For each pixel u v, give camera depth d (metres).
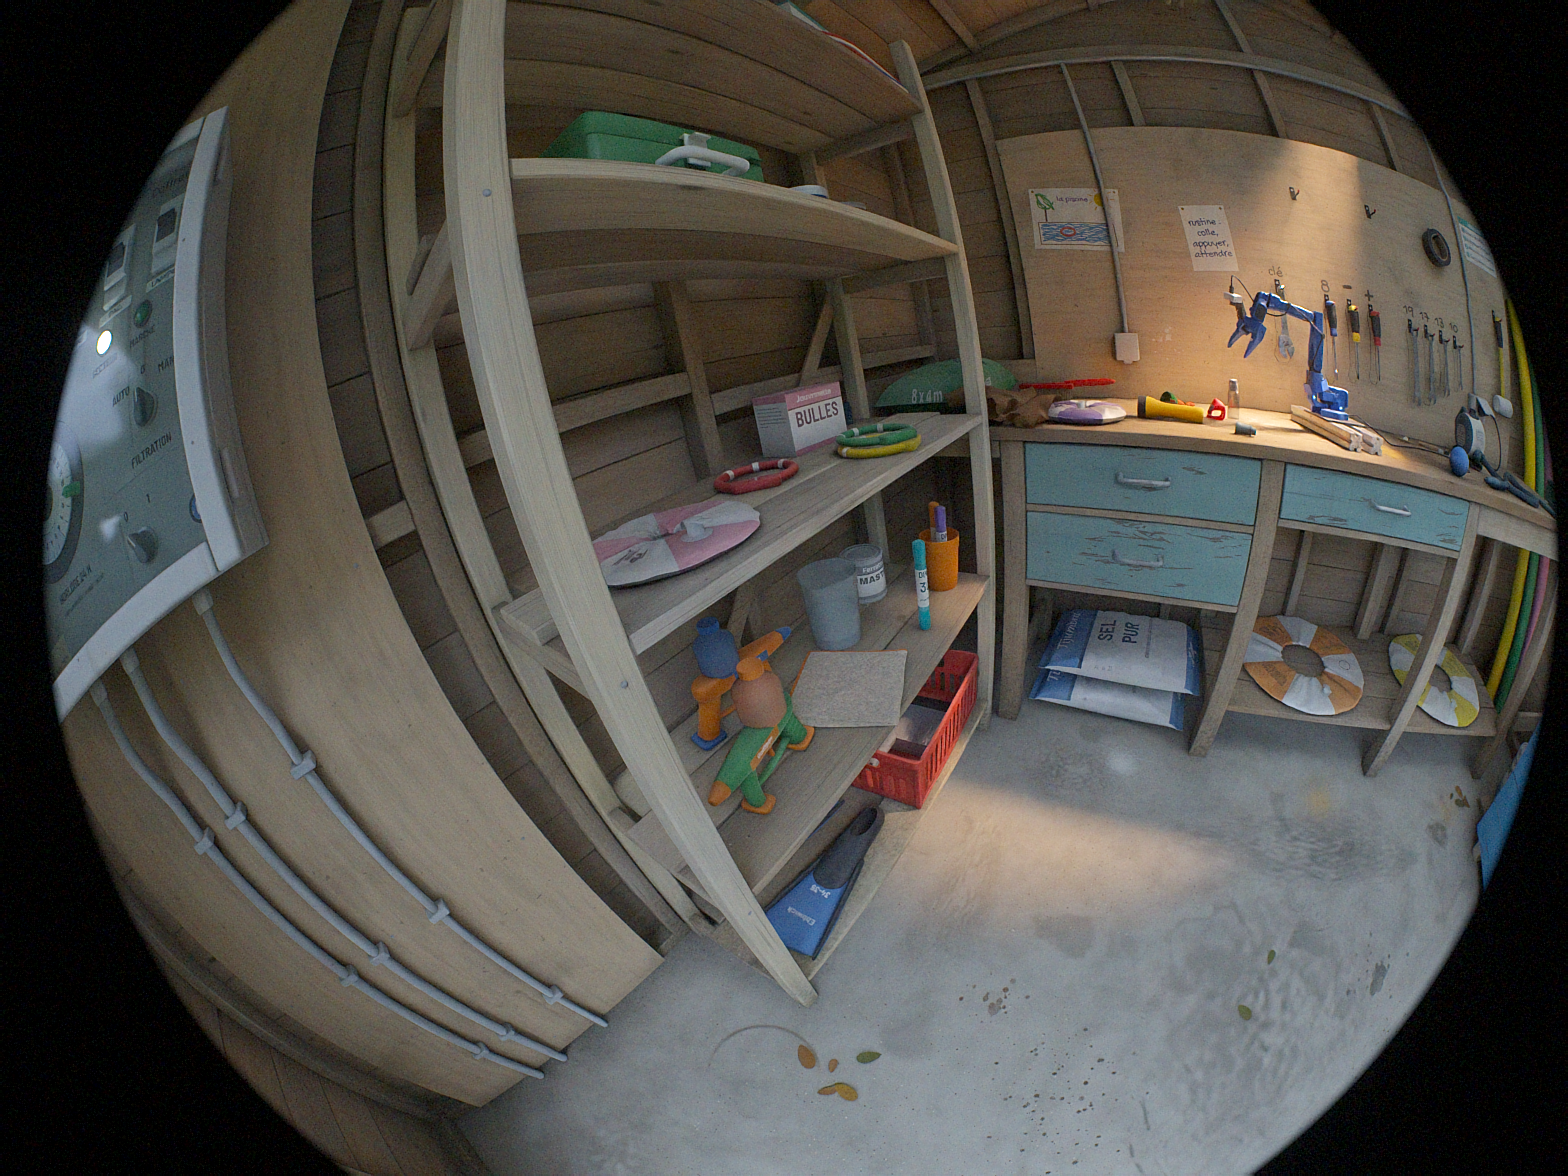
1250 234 0.683
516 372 0.247
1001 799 1.070
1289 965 0.337
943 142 1.136
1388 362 0.506
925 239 0.673
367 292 0.336
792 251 0.652
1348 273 0.497
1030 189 1.033
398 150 0.270
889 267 0.910
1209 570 0.799
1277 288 0.691
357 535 0.376
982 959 0.702
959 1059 0.511
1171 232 0.846
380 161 0.276
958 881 0.892
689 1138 0.400
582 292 0.614
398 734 0.421
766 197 0.390
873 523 1.231
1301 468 0.580
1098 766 1.062
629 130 0.284
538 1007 0.533
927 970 0.711
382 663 0.408
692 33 0.350
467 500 0.468
